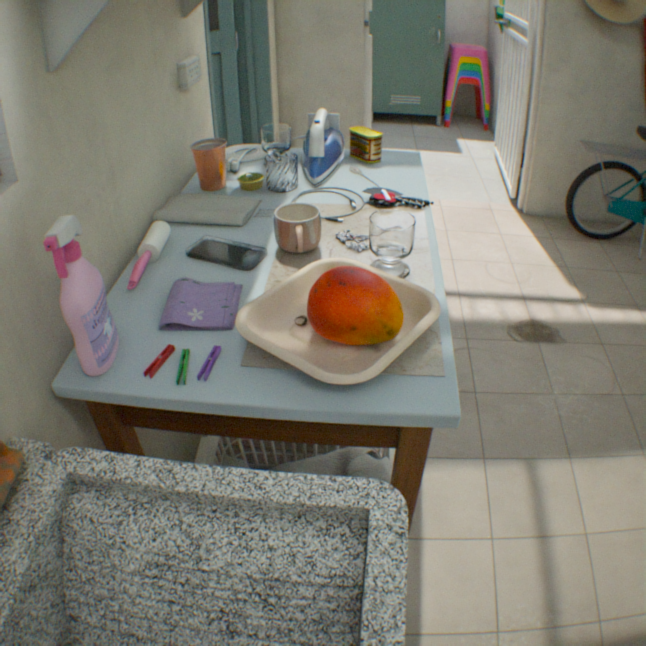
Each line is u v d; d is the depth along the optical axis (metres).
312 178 1.315
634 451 1.571
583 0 2.126
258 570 0.591
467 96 4.453
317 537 0.610
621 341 2.033
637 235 2.787
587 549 1.305
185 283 0.954
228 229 1.162
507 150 3.233
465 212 2.964
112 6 0.878
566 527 1.377
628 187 2.470
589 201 2.836
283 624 0.573
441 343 0.840
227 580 0.594
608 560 1.263
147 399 0.769
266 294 0.892
